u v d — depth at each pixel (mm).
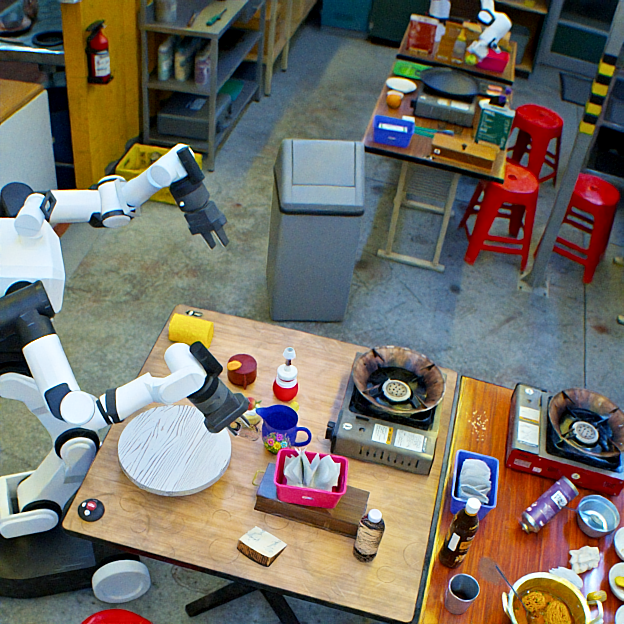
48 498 2730
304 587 2109
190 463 2202
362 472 2329
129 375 3555
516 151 4767
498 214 4258
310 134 4844
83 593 2941
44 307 1852
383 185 4545
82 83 3543
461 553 2122
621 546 2254
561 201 3643
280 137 4800
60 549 2836
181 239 4131
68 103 3833
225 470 2220
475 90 3592
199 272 3980
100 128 3917
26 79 5191
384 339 3773
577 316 3987
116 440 2348
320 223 3346
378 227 4291
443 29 4170
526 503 2327
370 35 5679
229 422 2037
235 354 2569
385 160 4716
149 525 2190
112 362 3596
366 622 2936
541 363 3759
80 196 2151
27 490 2747
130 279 3927
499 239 4017
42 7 3989
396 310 3898
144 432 2255
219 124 4495
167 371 2512
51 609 2897
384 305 3914
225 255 4068
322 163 3222
